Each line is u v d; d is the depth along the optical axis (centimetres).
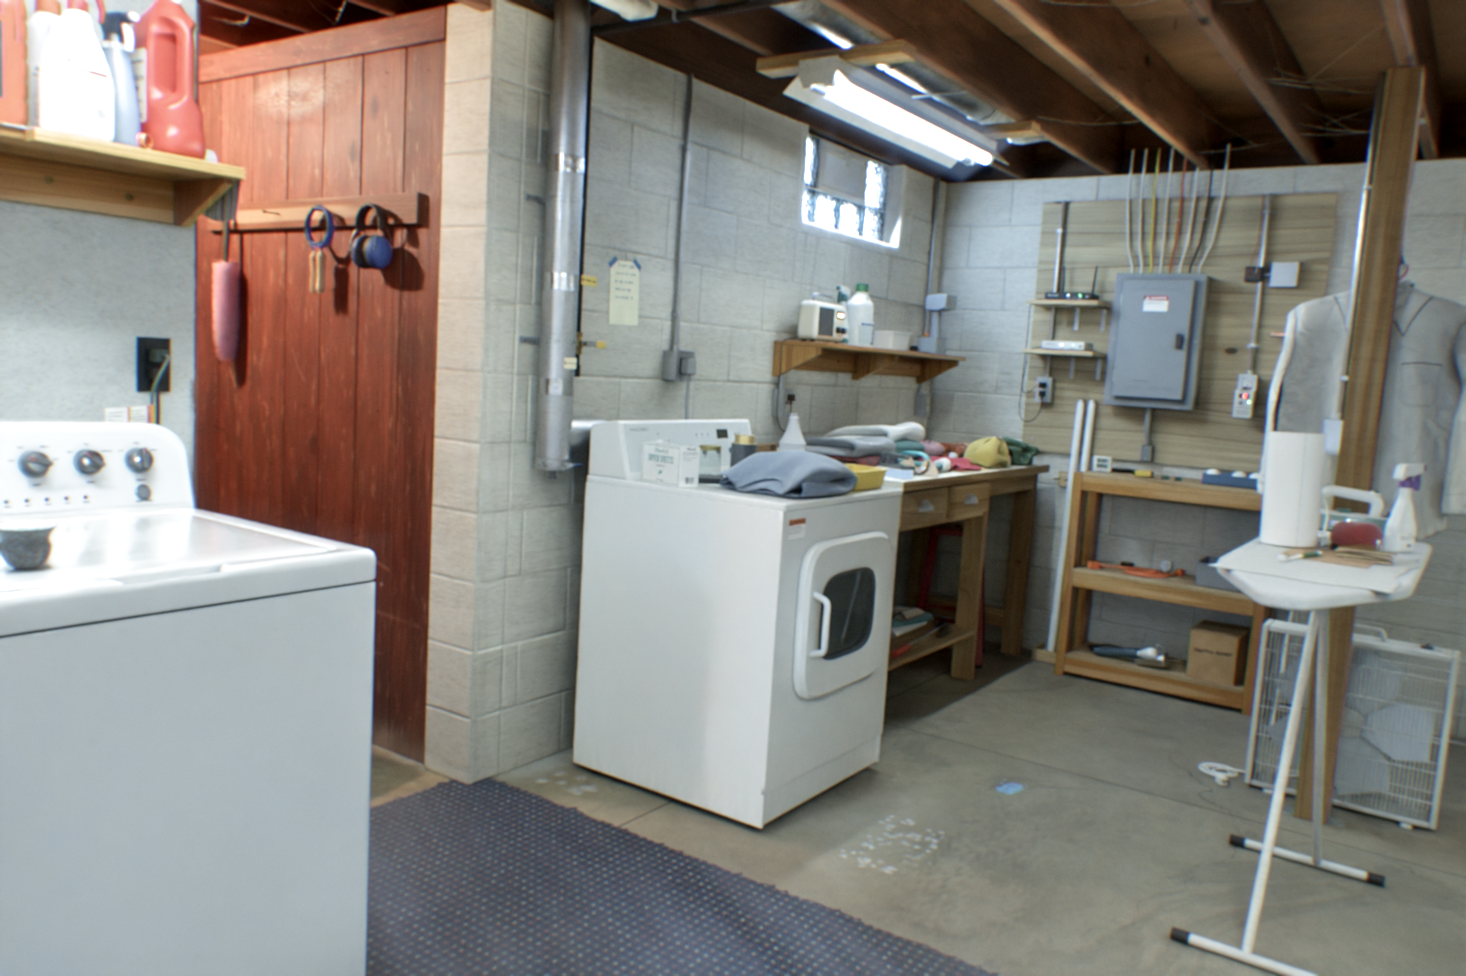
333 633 176.3
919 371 523.4
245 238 368.2
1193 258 462.0
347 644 178.8
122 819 151.6
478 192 298.6
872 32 302.6
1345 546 252.1
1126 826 315.7
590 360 336.9
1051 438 504.5
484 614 312.8
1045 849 296.7
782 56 329.9
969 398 528.6
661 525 306.6
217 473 386.5
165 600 153.0
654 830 293.3
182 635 155.6
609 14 317.9
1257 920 246.0
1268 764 349.5
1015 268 512.1
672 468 304.7
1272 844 253.0
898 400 513.6
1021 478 482.7
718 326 390.1
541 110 308.6
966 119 447.4
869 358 468.2
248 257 367.8
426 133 312.5
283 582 167.8
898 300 501.5
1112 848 300.0
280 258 357.1
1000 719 408.3
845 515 310.5
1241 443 457.8
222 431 383.2
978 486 438.2
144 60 203.5
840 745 324.3
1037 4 286.2
